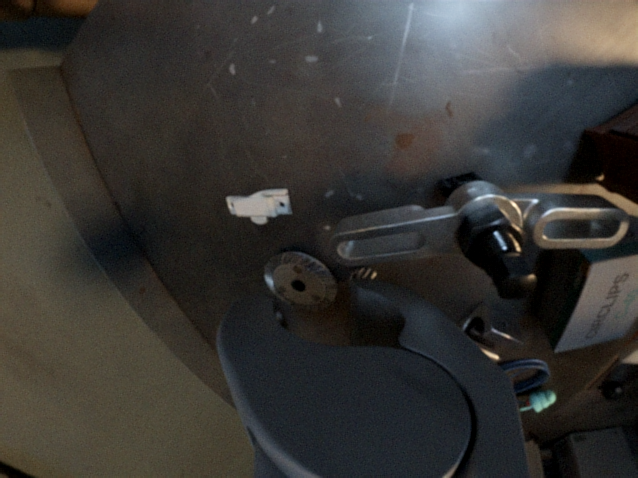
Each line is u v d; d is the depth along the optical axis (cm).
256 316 8.8
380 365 5.7
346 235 11.4
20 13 8.9
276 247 21.6
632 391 115.9
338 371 5.6
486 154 12.3
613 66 6.7
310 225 19.1
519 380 22.4
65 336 20.9
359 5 10.0
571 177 10.8
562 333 12.1
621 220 6.4
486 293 17.4
